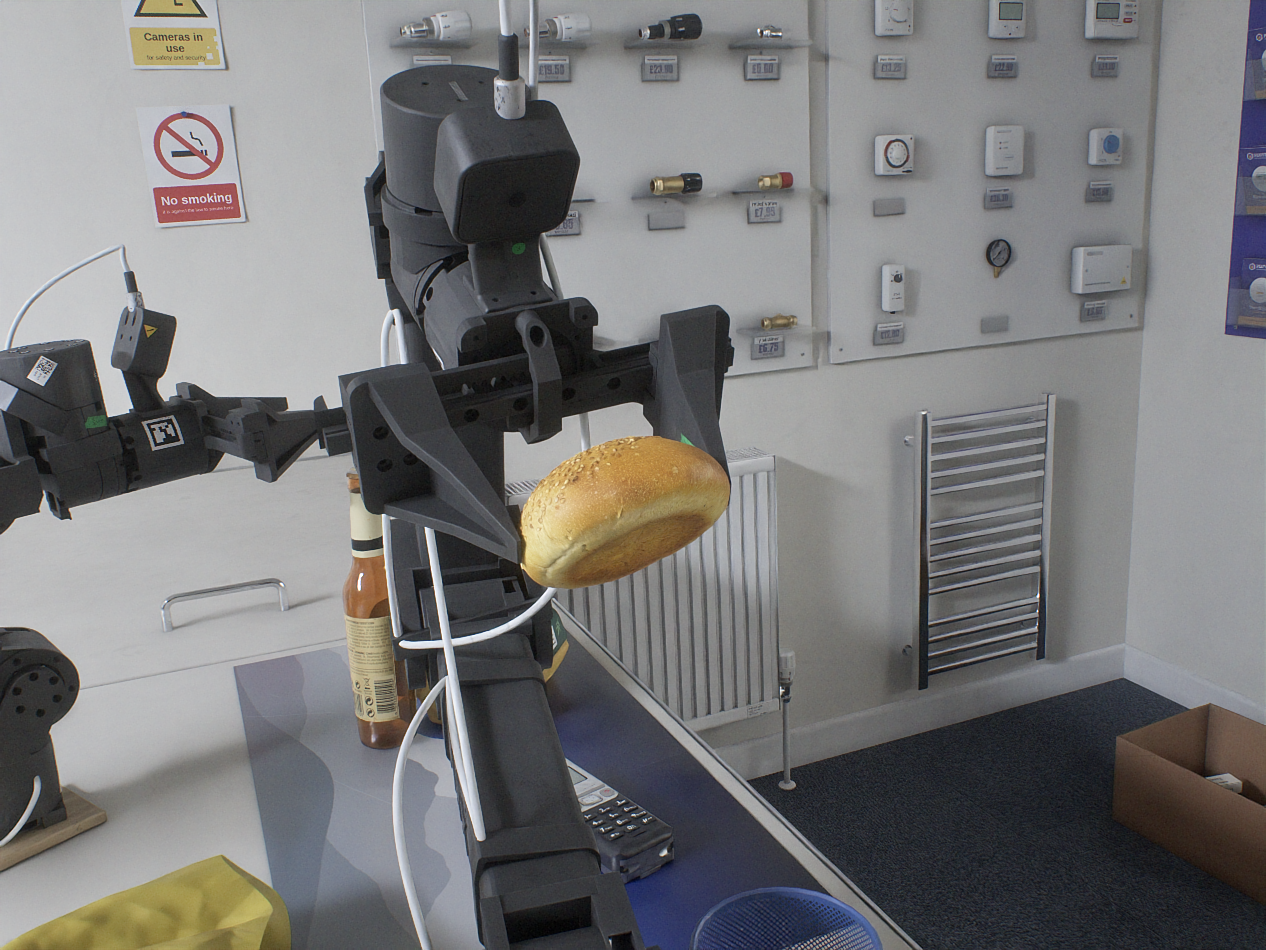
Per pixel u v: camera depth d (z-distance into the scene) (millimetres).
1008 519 2849
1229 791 2158
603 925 447
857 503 2653
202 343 2012
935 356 2657
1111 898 2172
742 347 2427
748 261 2391
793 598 2635
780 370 2497
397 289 548
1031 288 2706
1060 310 2756
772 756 2685
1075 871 2261
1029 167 2632
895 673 2804
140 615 1237
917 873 2280
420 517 411
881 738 2809
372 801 825
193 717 981
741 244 2376
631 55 2199
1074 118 2655
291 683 1037
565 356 441
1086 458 2912
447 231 467
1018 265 2677
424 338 582
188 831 800
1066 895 2188
